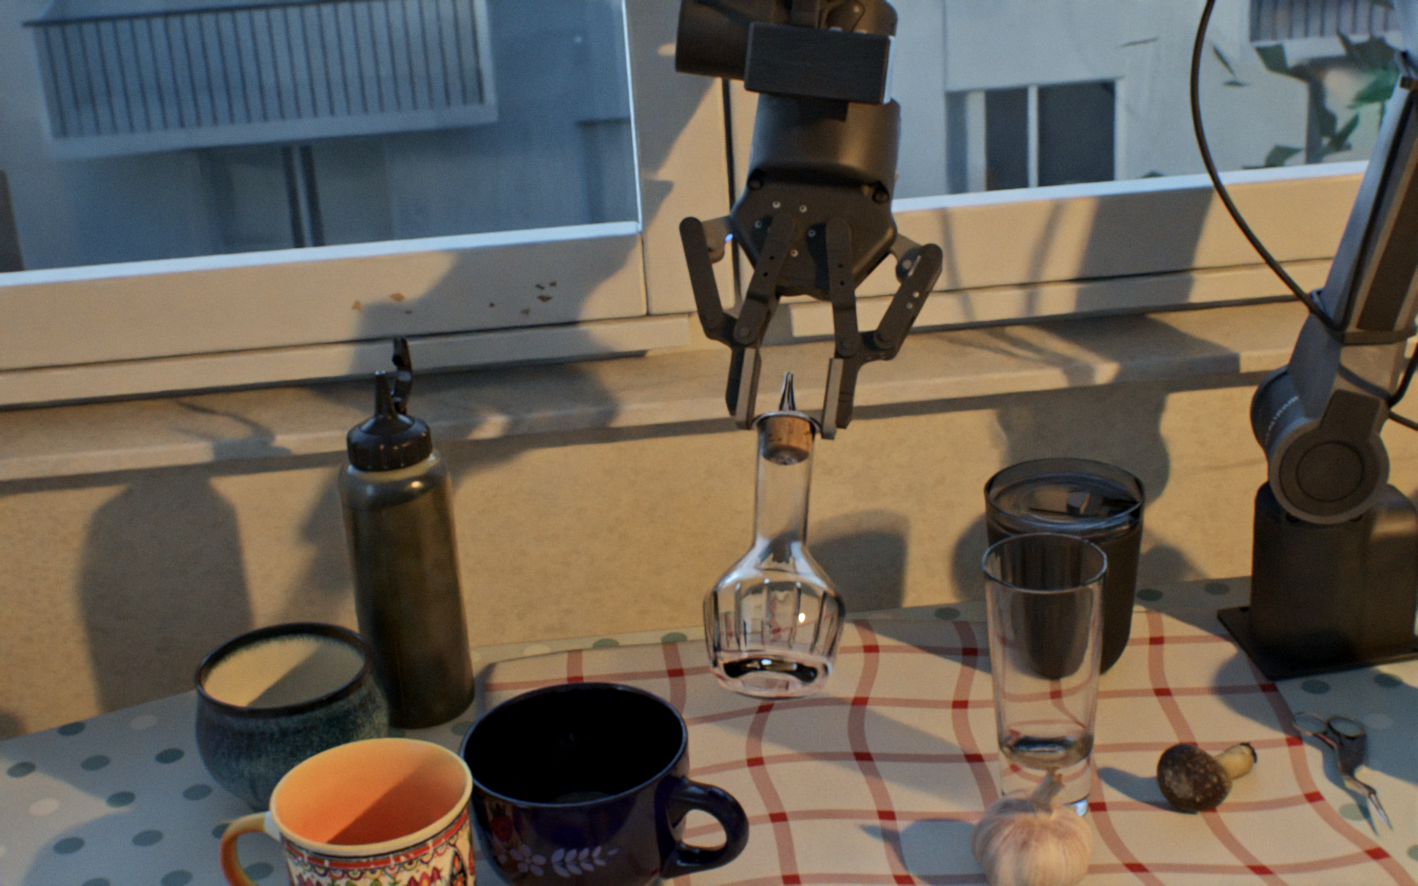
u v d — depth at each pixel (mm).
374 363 1322
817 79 1044
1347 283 1167
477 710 1259
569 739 1129
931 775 1169
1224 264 1345
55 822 1180
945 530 1403
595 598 1402
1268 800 1128
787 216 1117
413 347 1320
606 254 1311
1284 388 1231
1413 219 1144
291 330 1315
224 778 1142
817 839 1122
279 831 1024
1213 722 1199
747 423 1108
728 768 1187
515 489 1368
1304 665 1239
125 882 1126
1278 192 1329
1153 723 1203
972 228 1323
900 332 1107
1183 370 1317
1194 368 1317
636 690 1114
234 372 1318
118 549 1363
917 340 1365
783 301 1332
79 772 1224
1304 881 1064
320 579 1382
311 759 1061
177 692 1405
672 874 1074
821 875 1094
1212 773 1108
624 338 1329
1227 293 1348
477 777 1086
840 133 1107
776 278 1113
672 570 1399
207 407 1336
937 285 1335
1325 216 1337
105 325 1305
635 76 1271
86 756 1239
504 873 1063
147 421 1322
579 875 1045
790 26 1043
